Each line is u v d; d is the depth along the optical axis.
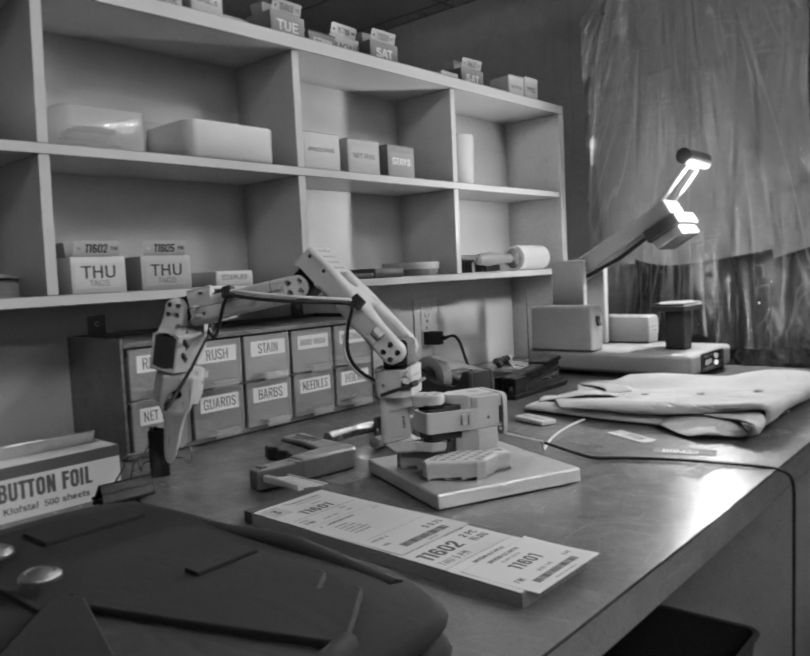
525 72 4.905
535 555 0.520
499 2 4.993
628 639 1.545
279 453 0.828
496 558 0.517
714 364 1.346
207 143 0.983
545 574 0.487
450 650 0.392
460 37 5.218
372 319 0.712
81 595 0.394
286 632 0.344
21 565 0.454
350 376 1.159
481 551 0.532
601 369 1.375
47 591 0.413
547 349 1.447
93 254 0.884
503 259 1.526
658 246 1.350
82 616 0.366
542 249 1.615
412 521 0.602
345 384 1.151
